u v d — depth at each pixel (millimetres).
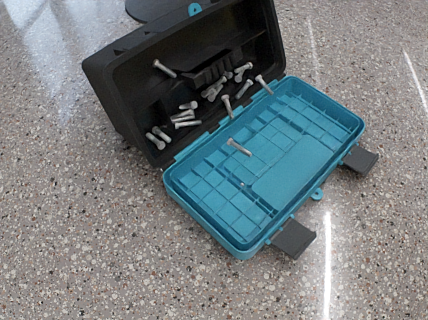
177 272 561
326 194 621
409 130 692
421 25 943
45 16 1078
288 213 554
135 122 556
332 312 502
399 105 735
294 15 955
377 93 759
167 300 536
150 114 635
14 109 810
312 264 551
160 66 590
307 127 685
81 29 988
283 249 533
